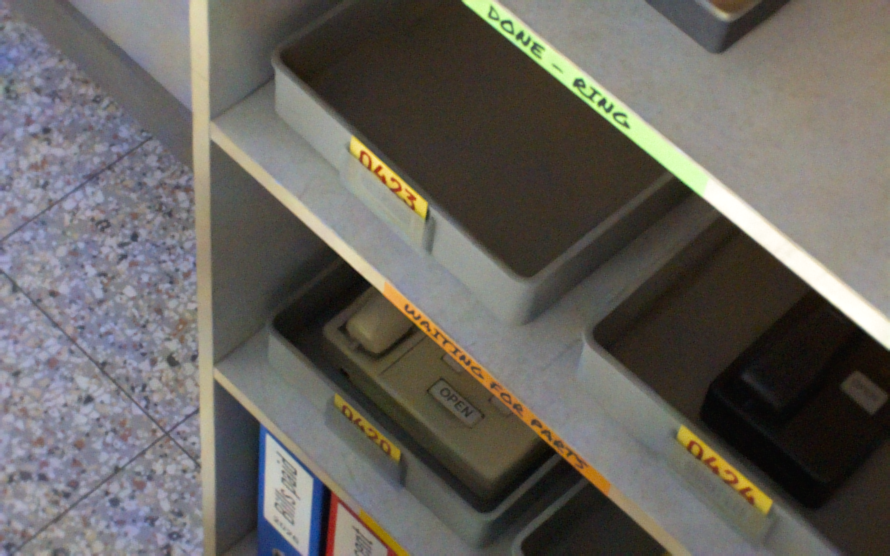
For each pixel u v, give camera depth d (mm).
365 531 1711
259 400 1667
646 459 1301
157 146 2366
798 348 1283
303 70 1420
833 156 1039
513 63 1464
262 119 1422
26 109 2379
